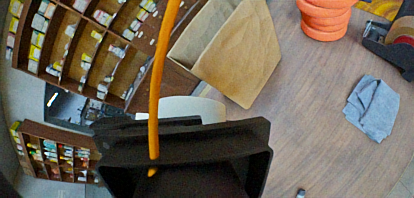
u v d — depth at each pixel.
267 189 0.221
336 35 0.200
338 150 0.157
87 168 1.508
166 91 1.628
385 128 0.086
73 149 1.214
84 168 1.478
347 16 0.147
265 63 0.270
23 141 0.543
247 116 0.329
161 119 0.074
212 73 0.185
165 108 0.095
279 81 0.301
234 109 0.364
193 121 0.074
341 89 0.187
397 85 0.082
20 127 0.521
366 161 0.105
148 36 1.155
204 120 0.093
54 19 0.507
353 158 0.128
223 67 0.194
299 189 0.173
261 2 0.168
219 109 0.108
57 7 0.459
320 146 0.187
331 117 0.189
